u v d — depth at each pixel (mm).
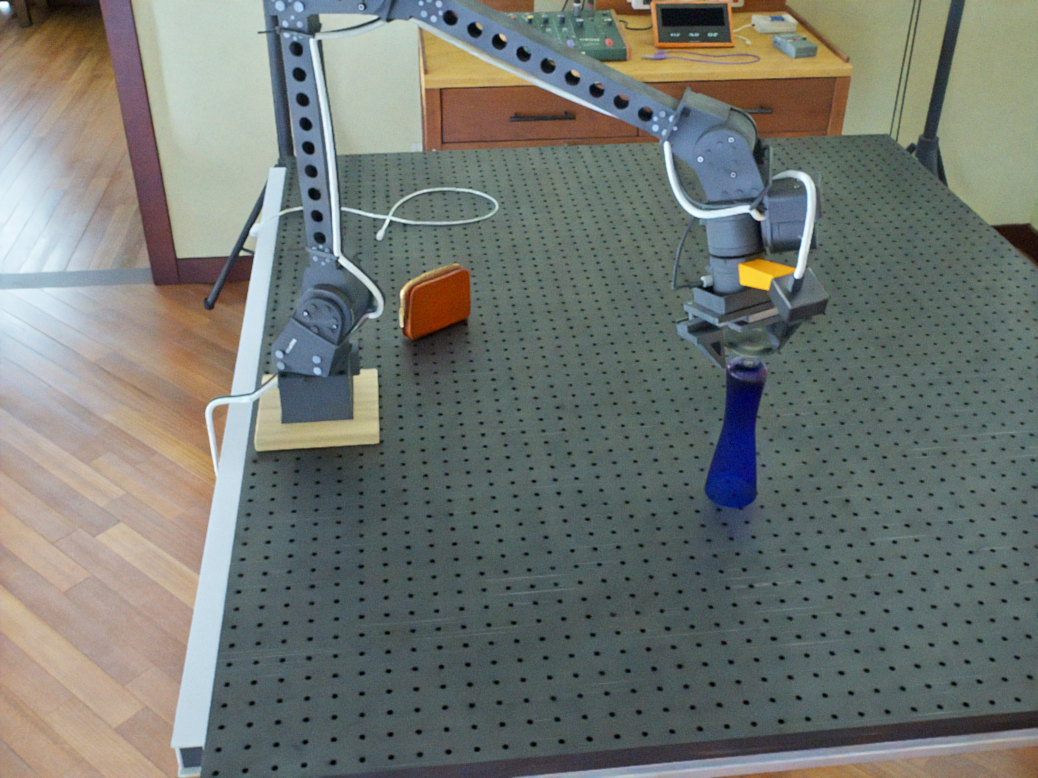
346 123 3481
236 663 1090
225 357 3317
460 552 1226
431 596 1169
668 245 1876
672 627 1133
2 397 3133
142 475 2836
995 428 1429
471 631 1127
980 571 1204
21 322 3487
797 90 2902
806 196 1109
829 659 1097
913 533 1256
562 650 1106
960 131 3705
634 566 1209
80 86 5411
